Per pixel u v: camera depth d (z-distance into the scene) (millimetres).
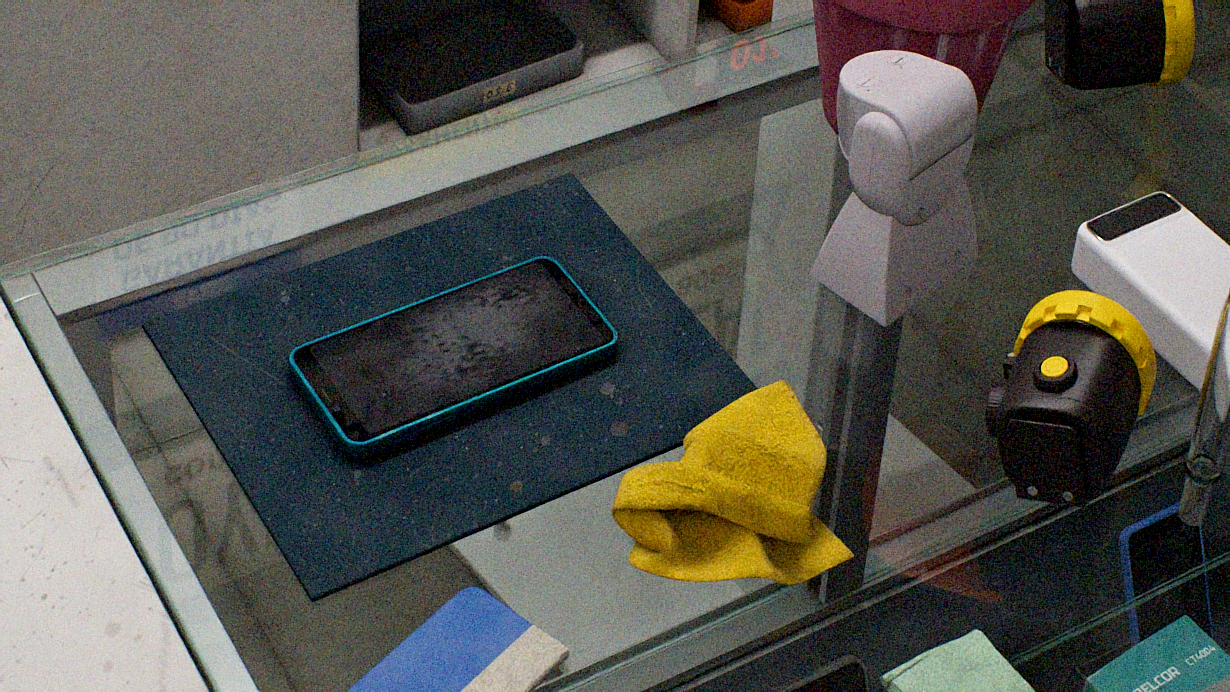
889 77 1200
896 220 1202
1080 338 1117
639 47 2976
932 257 1231
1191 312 1194
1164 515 1604
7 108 2399
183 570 1068
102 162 2497
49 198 2483
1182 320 1191
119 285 1211
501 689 1011
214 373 1150
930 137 1180
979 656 1044
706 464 1074
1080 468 1094
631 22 3014
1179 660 1222
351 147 2673
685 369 1175
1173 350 1200
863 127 1181
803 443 1105
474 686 1011
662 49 2959
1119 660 1220
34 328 1182
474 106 2837
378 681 1012
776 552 1087
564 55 2882
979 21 1244
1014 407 1101
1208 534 1800
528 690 1013
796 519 1060
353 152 2678
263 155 2610
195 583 1063
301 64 2574
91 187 2506
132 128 2495
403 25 2965
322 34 2568
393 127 2816
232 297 1192
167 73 2484
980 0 1237
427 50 2934
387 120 2825
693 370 1175
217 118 2549
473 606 1047
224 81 2529
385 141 2794
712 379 1171
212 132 2555
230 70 2526
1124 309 1124
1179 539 1613
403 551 1070
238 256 1235
